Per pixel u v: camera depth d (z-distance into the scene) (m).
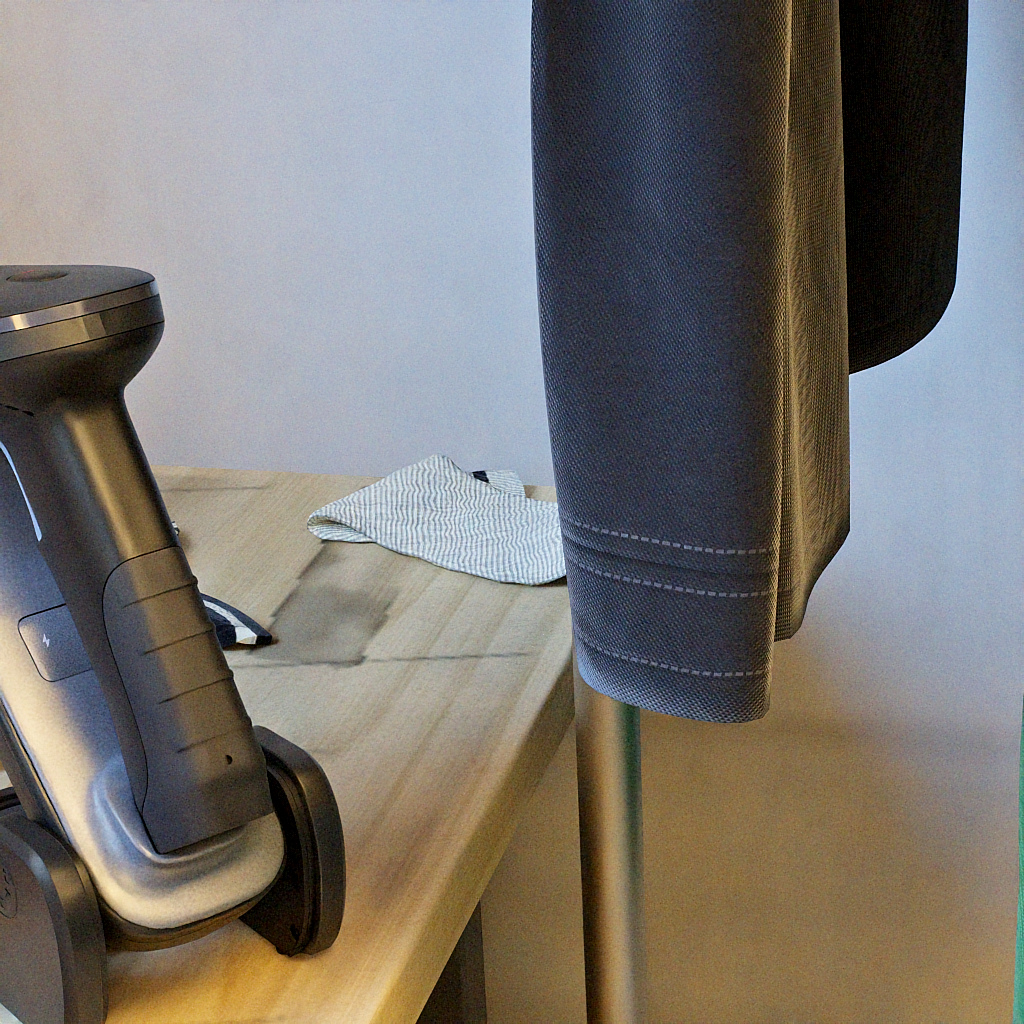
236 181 1.226
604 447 0.653
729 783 1.283
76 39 1.219
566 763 1.302
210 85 1.210
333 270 1.230
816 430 0.722
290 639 1.038
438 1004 1.239
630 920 0.963
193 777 0.720
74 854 0.742
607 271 0.637
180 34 1.204
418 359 1.237
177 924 0.749
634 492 0.654
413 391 1.244
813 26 0.691
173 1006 0.787
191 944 0.820
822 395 0.724
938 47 0.935
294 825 0.780
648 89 0.610
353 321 1.238
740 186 0.608
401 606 1.065
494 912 1.348
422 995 0.828
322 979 0.797
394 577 1.094
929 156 0.935
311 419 1.264
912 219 0.927
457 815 0.893
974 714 1.234
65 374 0.720
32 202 1.258
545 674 0.997
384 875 0.856
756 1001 1.328
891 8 0.891
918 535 1.206
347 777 0.923
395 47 1.179
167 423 1.286
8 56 1.231
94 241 1.257
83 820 0.753
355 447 1.264
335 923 0.796
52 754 0.759
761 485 0.641
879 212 0.908
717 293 0.620
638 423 0.647
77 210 1.253
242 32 1.196
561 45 0.616
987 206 1.138
